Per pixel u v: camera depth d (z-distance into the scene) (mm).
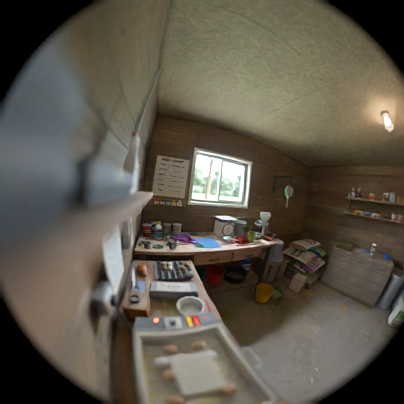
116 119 387
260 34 294
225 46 450
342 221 1800
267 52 428
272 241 1635
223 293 1611
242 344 733
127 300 406
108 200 208
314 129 1170
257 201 2135
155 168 1516
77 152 204
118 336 254
